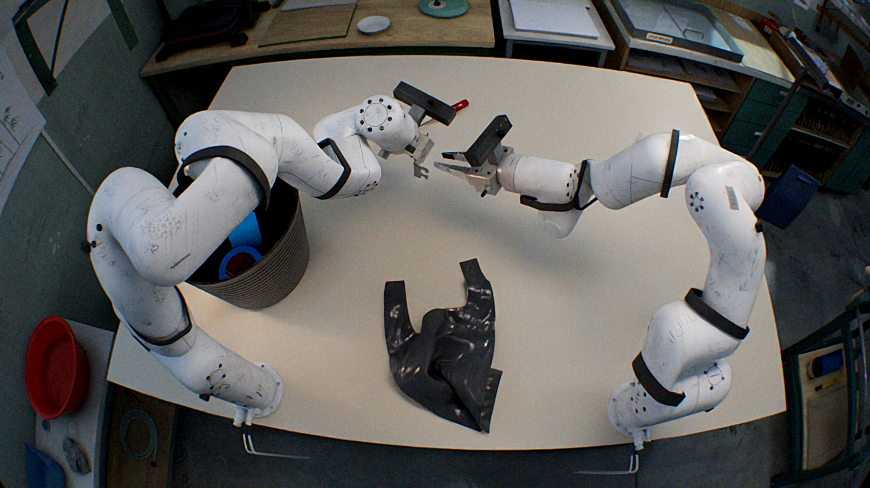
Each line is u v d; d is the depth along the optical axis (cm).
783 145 178.8
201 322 88.5
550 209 73.0
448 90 126.3
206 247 37.9
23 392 81.2
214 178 35.9
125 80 144.9
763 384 74.6
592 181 64.6
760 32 156.0
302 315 89.6
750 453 128.1
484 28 149.5
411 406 79.1
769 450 126.4
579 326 86.6
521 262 95.1
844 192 200.8
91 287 132.9
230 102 129.1
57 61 97.4
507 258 95.8
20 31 68.2
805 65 61.3
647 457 136.0
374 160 64.2
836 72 133.4
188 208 34.4
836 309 157.6
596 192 64.0
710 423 72.0
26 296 92.5
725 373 49.2
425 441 75.3
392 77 130.6
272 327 88.1
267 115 48.8
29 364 85.1
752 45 144.8
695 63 159.8
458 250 97.2
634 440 70.3
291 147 50.7
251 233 89.8
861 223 187.9
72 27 100.0
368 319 89.0
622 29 143.6
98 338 103.1
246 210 40.8
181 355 49.8
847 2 100.2
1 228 79.4
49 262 107.1
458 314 87.6
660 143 51.8
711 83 152.8
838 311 156.7
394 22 153.4
